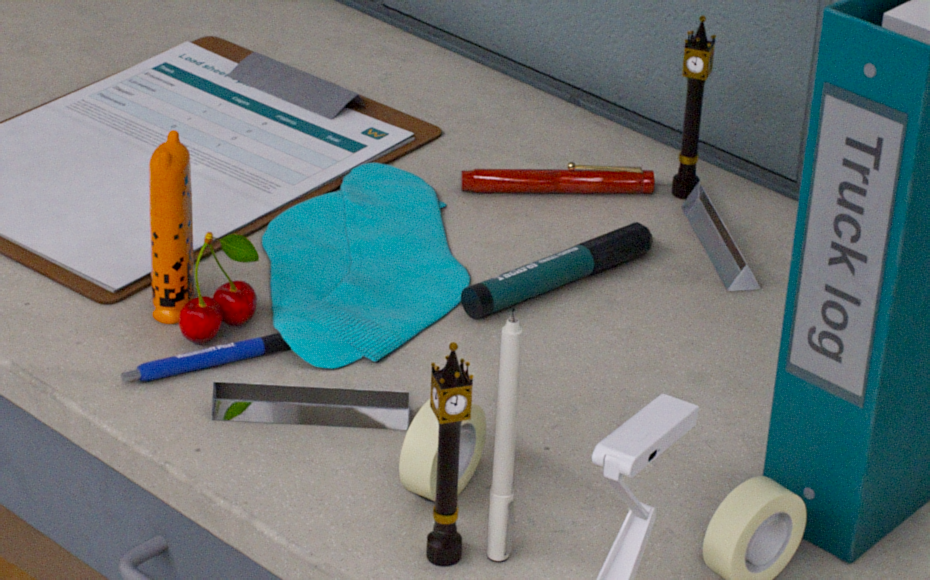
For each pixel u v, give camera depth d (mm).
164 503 1286
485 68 1661
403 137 1544
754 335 1356
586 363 1320
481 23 1674
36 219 1427
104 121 1548
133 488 1303
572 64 1624
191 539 1279
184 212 1309
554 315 1365
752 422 1275
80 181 1473
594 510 1196
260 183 1481
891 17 1064
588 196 1498
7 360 1296
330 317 1325
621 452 1034
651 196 1502
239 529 1185
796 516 1140
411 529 1175
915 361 1133
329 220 1449
